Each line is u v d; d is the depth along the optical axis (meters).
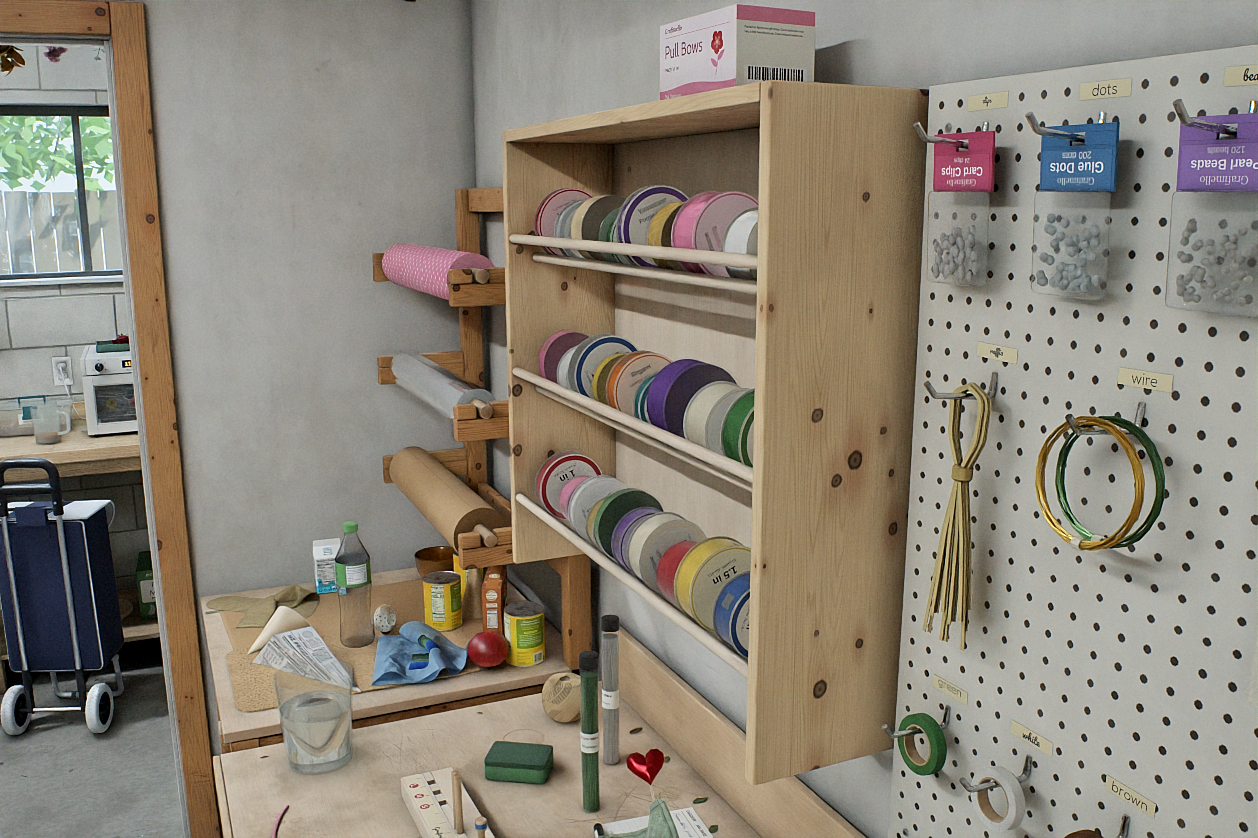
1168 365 0.784
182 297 2.249
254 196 2.270
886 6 1.092
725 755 1.520
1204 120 0.707
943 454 1.025
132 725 3.598
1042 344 0.896
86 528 3.453
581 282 1.724
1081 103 0.833
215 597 2.331
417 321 2.471
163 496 2.295
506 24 2.174
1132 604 0.833
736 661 1.113
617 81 1.709
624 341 1.545
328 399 2.420
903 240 1.040
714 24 1.106
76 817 3.041
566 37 1.887
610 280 1.744
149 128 2.145
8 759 3.357
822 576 1.077
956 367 0.997
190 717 2.410
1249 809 0.749
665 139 1.535
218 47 2.183
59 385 4.229
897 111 1.008
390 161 2.375
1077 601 0.885
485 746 1.694
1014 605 0.954
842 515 1.073
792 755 1.107
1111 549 0.848
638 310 1.672
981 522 0.984
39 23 2.026
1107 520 0.849
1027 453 0.924
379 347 2.445
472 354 2.448
